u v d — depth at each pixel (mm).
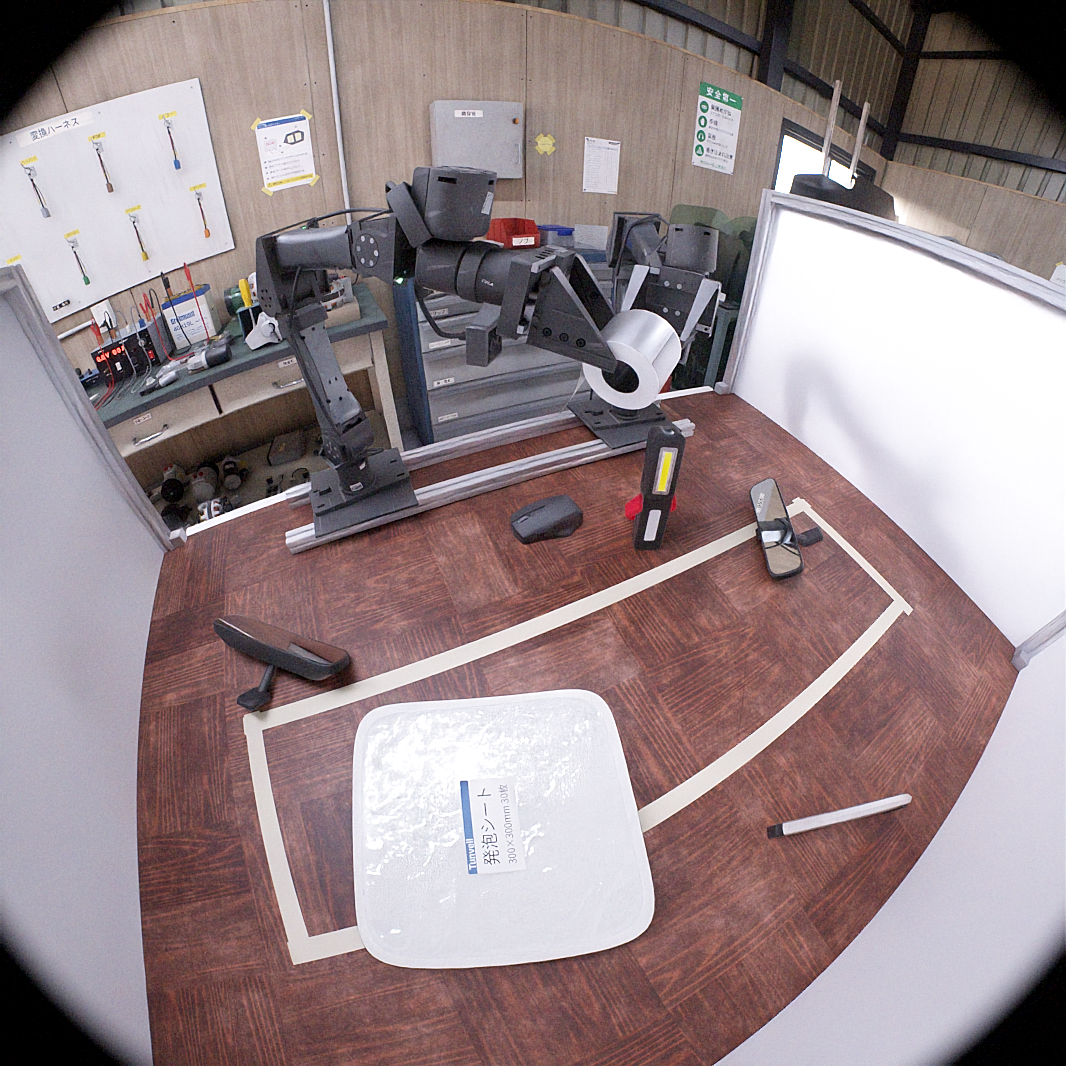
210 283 1230
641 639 569
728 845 367
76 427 419
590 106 1335
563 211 1710
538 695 459
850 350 721
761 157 1769
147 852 300
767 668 528
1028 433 416
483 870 316
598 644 565
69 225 748
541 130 1366
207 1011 196
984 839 236
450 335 407
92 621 389
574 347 334
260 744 434
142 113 663
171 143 765
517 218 1580
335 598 606
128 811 317
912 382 610
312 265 401
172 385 930
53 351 340
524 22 964
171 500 1499
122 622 461
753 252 815
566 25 1011
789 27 1153
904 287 544
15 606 257
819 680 507
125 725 386
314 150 1079
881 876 302
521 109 1204
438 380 1625
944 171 1719
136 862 285
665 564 663
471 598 615
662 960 281
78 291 908
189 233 1043
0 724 196
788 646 551
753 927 294
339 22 755
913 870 293
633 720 487
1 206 562
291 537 652
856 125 1837
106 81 536
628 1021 237
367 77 951
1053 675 344
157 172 825
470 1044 220
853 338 702
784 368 914
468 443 840
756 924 296
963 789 350
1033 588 454
